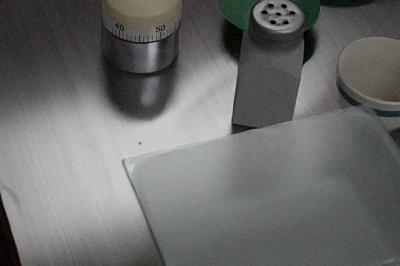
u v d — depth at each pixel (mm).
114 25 763
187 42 823
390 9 868
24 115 756
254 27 702
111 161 731
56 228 687
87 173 722
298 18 704
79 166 726
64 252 673
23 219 690
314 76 805
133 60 781
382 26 852
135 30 758
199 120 764
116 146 741
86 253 674
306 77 803
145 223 694
